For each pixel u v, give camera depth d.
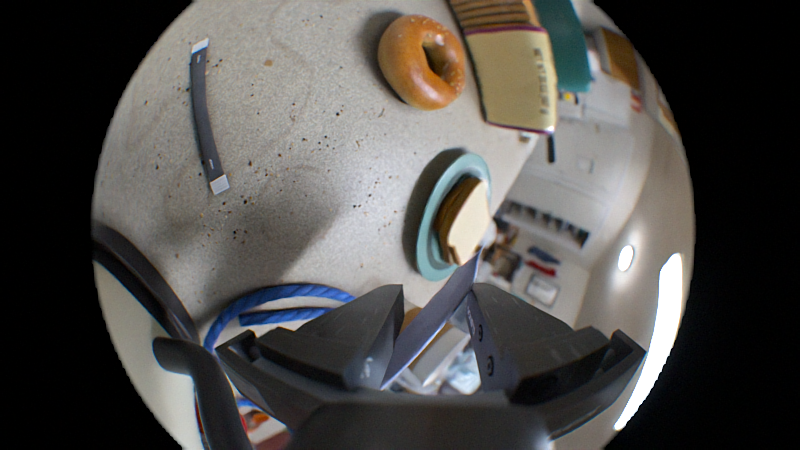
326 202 0.139
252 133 0.084
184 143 0.052
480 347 0.064
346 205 0.152
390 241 0.203
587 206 1.820
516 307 0.068
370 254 0.190
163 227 0.055
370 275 0.202
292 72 0.081
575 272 2.476
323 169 0.127
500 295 0.083
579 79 0.125
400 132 0.158
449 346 0.173
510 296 0.080
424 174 0.199
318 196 0.133
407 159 0.175
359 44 0.096
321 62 0.089
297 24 0.060
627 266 0.894
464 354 7.039
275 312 0.133
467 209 0.221
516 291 2.924
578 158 1.539
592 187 1.557
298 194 0.122
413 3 0.092
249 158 0.089
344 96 0.112
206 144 0.061
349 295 0.181
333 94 0.107
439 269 0.274
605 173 1.257
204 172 0.070
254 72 0.065
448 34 0.100
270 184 0.105
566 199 2.125
